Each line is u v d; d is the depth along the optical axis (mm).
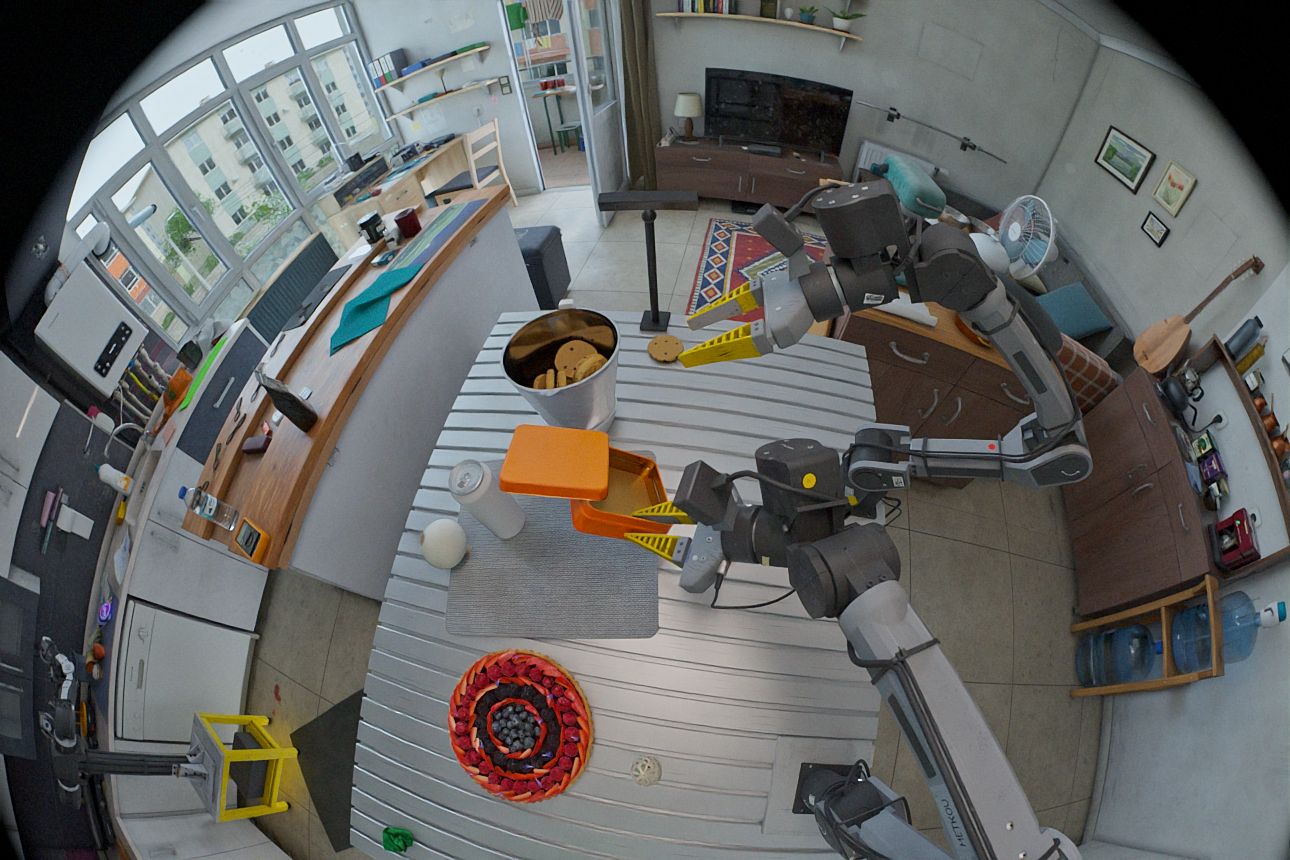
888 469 482
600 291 1972
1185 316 478
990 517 1476
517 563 639
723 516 345
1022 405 902
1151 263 606
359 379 810
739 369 754
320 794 1178
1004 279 784
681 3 842
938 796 177
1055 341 718
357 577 976
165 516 772
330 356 817
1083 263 1087
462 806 519
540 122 2743
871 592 248
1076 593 1332
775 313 314
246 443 756
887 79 1099
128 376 650
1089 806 973
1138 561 874
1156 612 902
